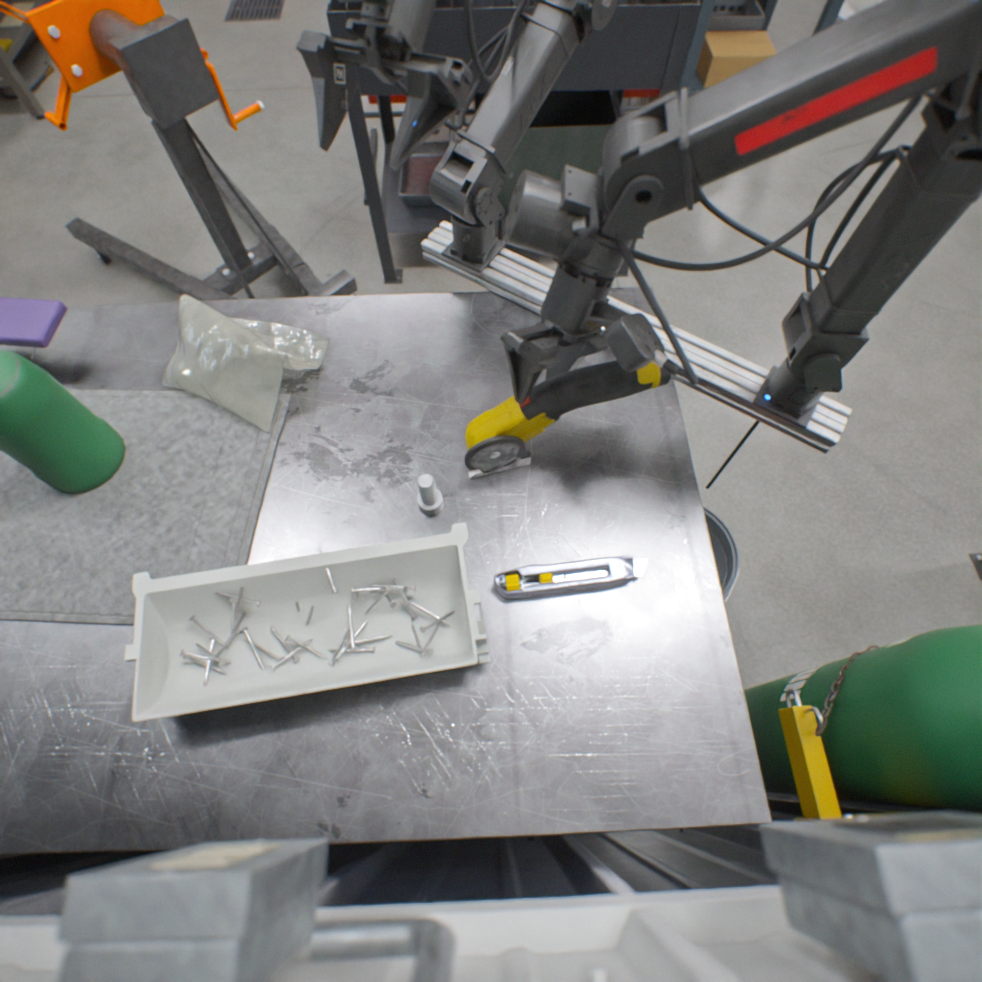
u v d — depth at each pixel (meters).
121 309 0.826
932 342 1.947
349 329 0.806
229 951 0.209
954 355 1.921
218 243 1.802
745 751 0.561
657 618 0.621
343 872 0.499
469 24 0.529
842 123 0.390
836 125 0.392
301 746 0.565
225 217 1.738
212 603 0.591
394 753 0.562
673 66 1.452
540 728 0.572
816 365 0.595
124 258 1.939
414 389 0.759
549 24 0.657
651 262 0.509
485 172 0.694
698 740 0.566
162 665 0.584
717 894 0.351
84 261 2.134
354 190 2.308
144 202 2.283
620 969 0.293
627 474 0.701
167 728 0.572
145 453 0.711
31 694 0.586
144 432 0.725
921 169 0.431
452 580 0.620
